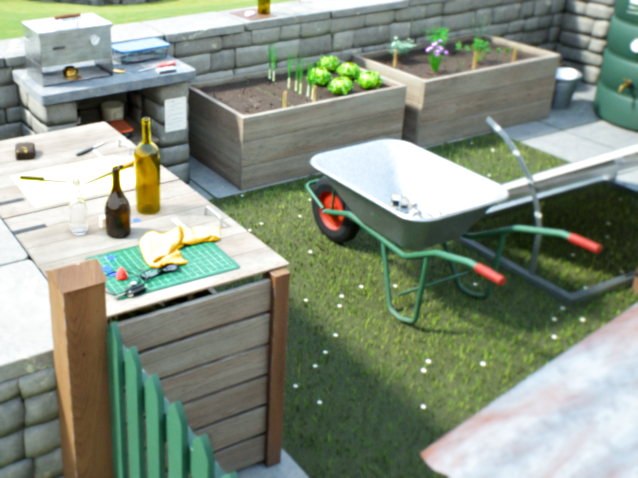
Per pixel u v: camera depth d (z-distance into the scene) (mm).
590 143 5908
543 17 7140
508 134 6095
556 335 3815
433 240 3850
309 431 3252
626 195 5138
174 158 5269
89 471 2372
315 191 4667
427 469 3063
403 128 5953
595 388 1131
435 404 3373
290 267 4401
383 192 4301
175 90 5092
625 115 6087
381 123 5622
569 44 7202
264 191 5272
